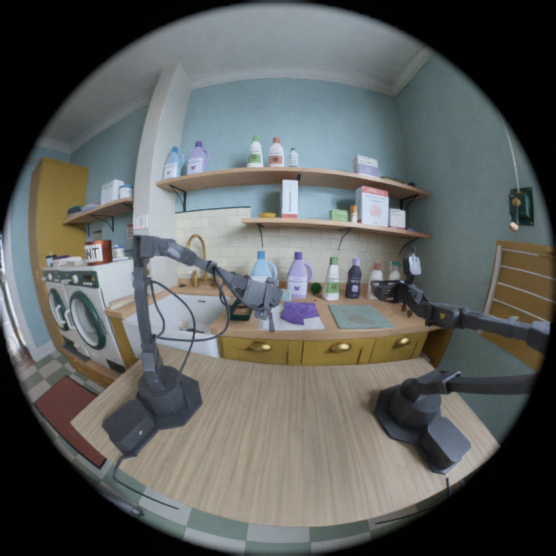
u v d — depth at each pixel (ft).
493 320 0.451
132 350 2.402
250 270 3.943
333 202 3.528
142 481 0.385
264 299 1.364
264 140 3.213
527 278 0.721
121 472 1.076
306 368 1.726
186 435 0.838
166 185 2.894
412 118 2.349
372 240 3.663
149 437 0.706
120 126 2.903
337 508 0.380
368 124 2.937
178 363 1.638
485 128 0.777
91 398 2.311
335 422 1.029
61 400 1.642
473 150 1.217
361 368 1.650
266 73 2.558
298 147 3.236
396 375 1.442
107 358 2.581
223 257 3.891
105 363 2.654
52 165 1.703
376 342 2.067
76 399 1.997
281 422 1.062
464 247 1.917
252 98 2.881
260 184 3.469
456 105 1.060
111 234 3.835
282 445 0.860
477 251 1.639
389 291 1.292
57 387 1.885
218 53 1.769
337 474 0.607
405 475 0.459
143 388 0.938
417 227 3.208
